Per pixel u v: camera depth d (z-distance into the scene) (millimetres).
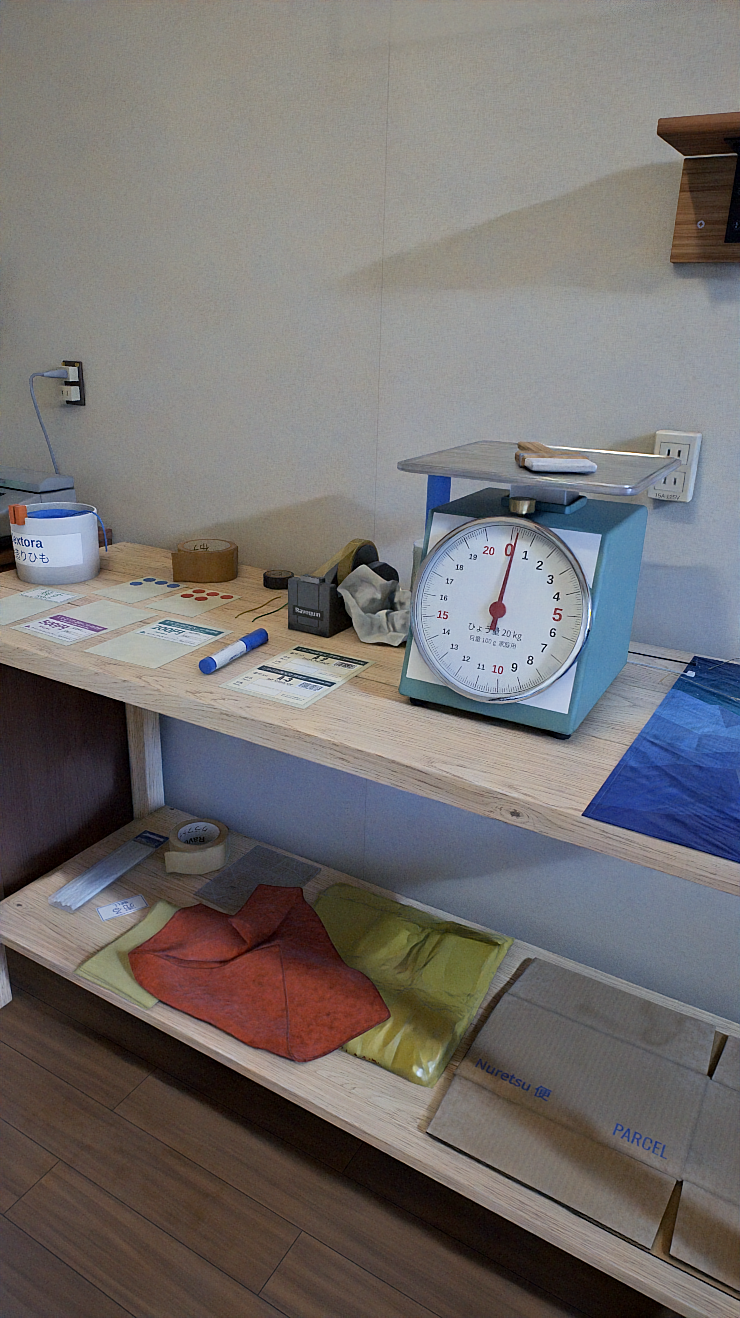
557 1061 1210
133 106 1406
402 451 1339
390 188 1228
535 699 918
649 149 1050
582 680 898
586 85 1064
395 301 1273
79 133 1477
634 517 968
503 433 1247
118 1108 1371
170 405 1548
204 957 1369
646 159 1054
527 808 809
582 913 1415
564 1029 1265
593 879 1386
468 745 906
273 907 1494
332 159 1259
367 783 1570
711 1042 1249
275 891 1550
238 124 1320
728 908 1283
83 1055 1468
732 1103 1152
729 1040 1255
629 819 775
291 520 1485
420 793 868
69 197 1528
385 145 1213
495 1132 1099
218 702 990
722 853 728
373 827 1593
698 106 1011
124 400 1601
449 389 1270
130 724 1750
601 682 980
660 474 911
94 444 1673
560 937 1451
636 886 1350
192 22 1310
